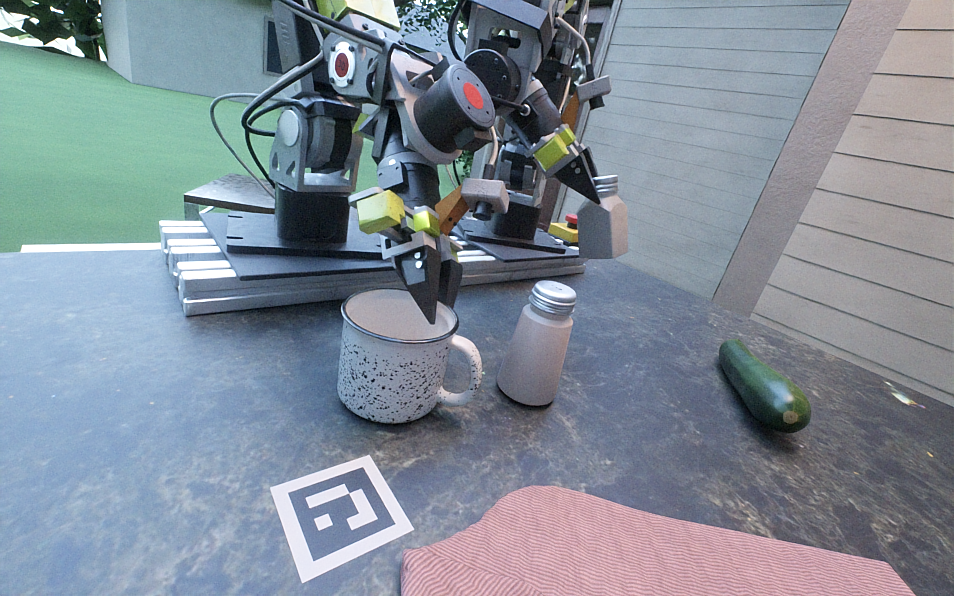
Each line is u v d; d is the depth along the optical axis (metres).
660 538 0.278
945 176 1.189
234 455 0.271
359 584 0.216
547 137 0.436
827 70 1.348
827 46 2.305
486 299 0.596
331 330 0.434
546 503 0.285
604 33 3.209
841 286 1.377
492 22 0.435
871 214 1.307
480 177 4.351
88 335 0.348
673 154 2.948
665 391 0.464
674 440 0.385
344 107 0.455
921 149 1.216
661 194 3.039
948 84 1.167
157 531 0.219
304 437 0.297
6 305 0.362
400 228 0.378
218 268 0.424
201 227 0.509
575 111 0.478
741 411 0.458
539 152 0.437
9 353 0.312
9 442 0.247
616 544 0.267
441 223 0.371
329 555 0.226
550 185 3.861
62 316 0.364
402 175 0.361
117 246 0.513
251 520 0.235
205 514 0.233
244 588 0.204
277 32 0.448
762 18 2.501
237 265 0.420
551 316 0.358
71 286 0.409
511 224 0.719
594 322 0.602
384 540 0.240
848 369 0.642
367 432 0.314
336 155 0.468
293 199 0.471
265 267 0.430
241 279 0.403
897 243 1.272
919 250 1.240
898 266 1.276
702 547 0.278
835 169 1.357
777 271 1.499
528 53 0.435
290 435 0.296
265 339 0.396
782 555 0.287
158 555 0.209
